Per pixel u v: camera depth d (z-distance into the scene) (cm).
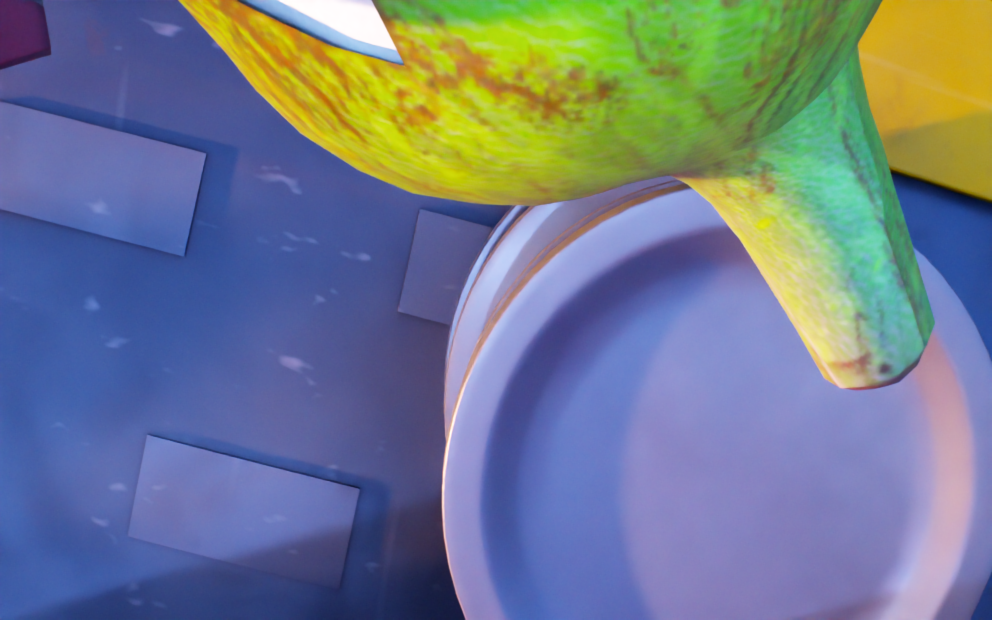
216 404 34.4
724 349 23.3
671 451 23.6
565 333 22.9
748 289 23.1
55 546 34.0
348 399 34.8
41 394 33.9
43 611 34.0
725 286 23.1
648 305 23.1
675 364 23.3
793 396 23.5
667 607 24.1
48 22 33.7
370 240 34.7
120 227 33.9
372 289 34.8
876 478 23.7
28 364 33.9
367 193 34.7
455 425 23.0
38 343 33.9
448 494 23.2
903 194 36.2
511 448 23.3
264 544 34.5
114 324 34.1
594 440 23.5
